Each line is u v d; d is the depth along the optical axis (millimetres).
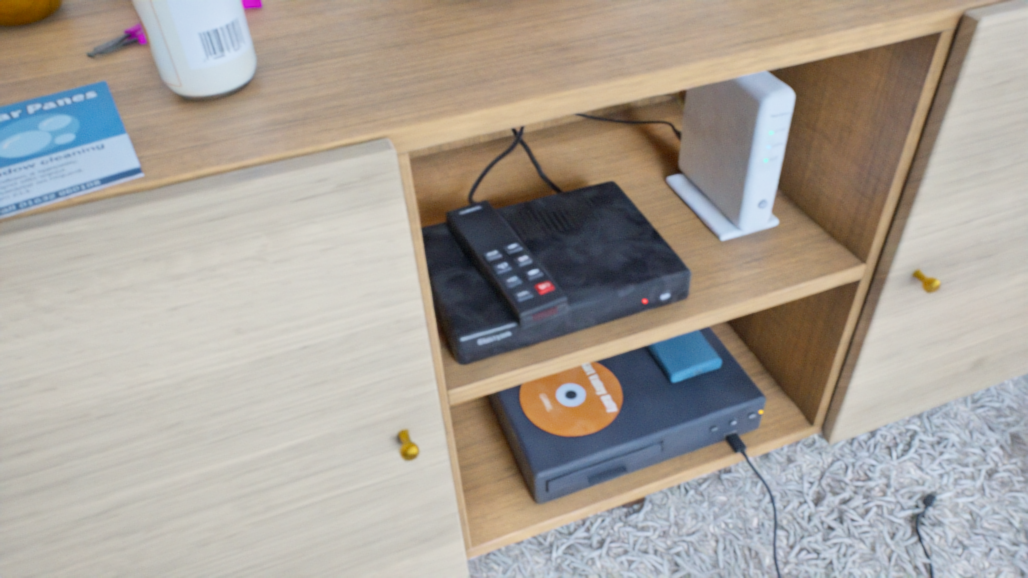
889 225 740
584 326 704
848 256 779
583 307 688
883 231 743
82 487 559
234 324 517
